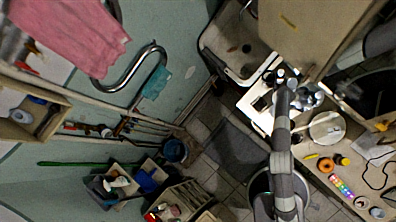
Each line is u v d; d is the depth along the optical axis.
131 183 1.581
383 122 0.697
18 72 0.834
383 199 1.236
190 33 1.410
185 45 1.459
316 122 1.245
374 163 1.243
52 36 0.811
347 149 1.270
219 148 2.317
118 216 1.615
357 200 1.285
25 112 0.981
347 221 2.129
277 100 1.021
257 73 1.408
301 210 1.230
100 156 1.673
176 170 2.365
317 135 1.251
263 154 2.226
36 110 0.986
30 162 1.243
